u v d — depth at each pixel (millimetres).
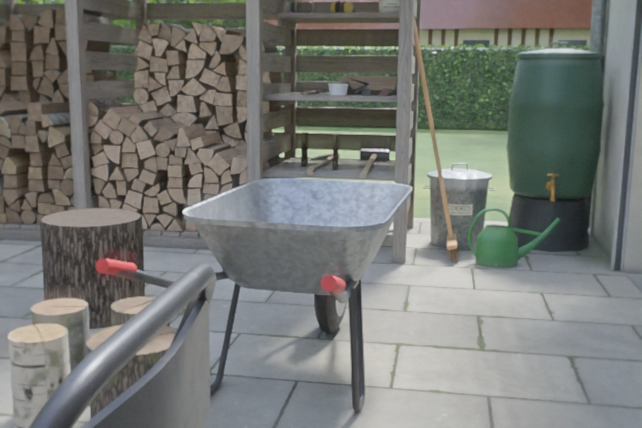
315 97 4022
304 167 4351
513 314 3104
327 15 4270
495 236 3853
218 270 3750
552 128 4098
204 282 680
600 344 2765
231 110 4468
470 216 4239
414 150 4748
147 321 548
